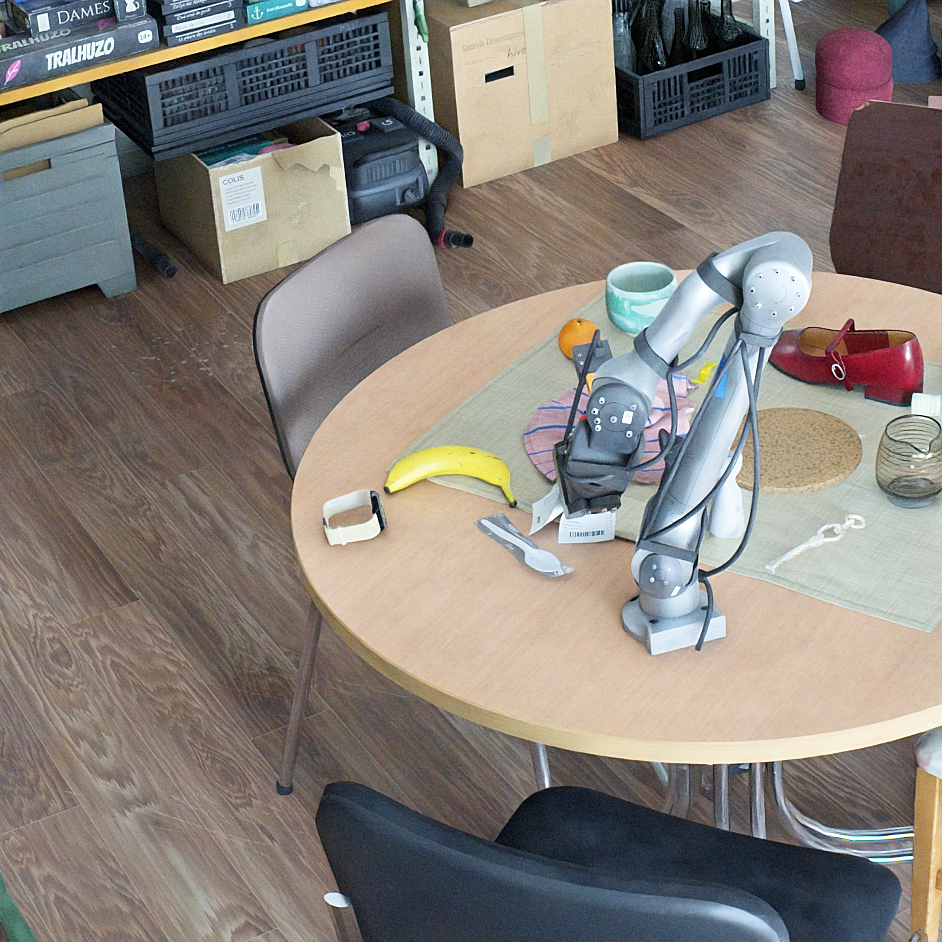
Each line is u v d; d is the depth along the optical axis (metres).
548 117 5.258
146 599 3.734
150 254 4.937
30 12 4.683
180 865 3.082
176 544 3.889
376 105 5.197
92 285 4.897
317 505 2.639
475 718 2.256
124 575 3.808
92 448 4.229
